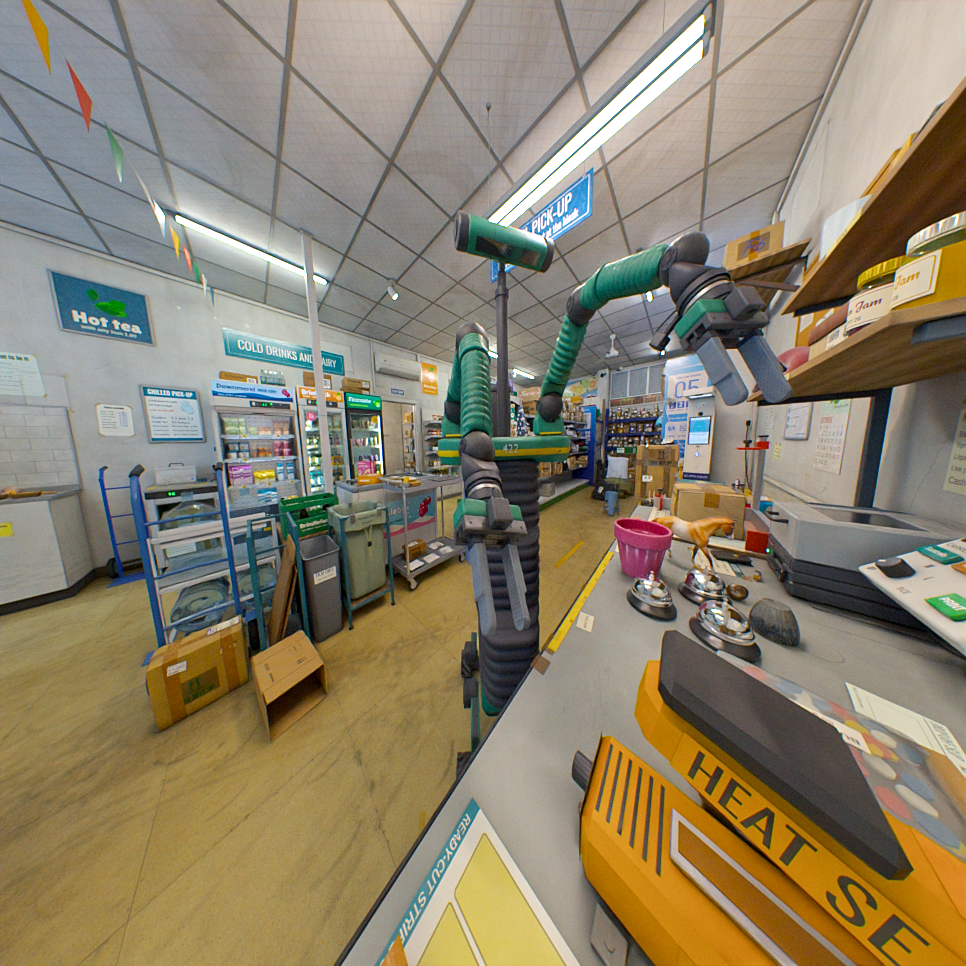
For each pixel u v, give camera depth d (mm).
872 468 803
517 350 5278
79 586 2240
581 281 3022
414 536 2672
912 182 443
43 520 2013
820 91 1399
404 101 1394
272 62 1240
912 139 413
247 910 673
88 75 1266
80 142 1538
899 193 463
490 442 426
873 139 1008
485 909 192
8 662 1498
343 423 3590
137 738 1083
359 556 1737
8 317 2086
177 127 1479
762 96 1413
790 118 1515
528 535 883
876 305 387
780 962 140
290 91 1343
